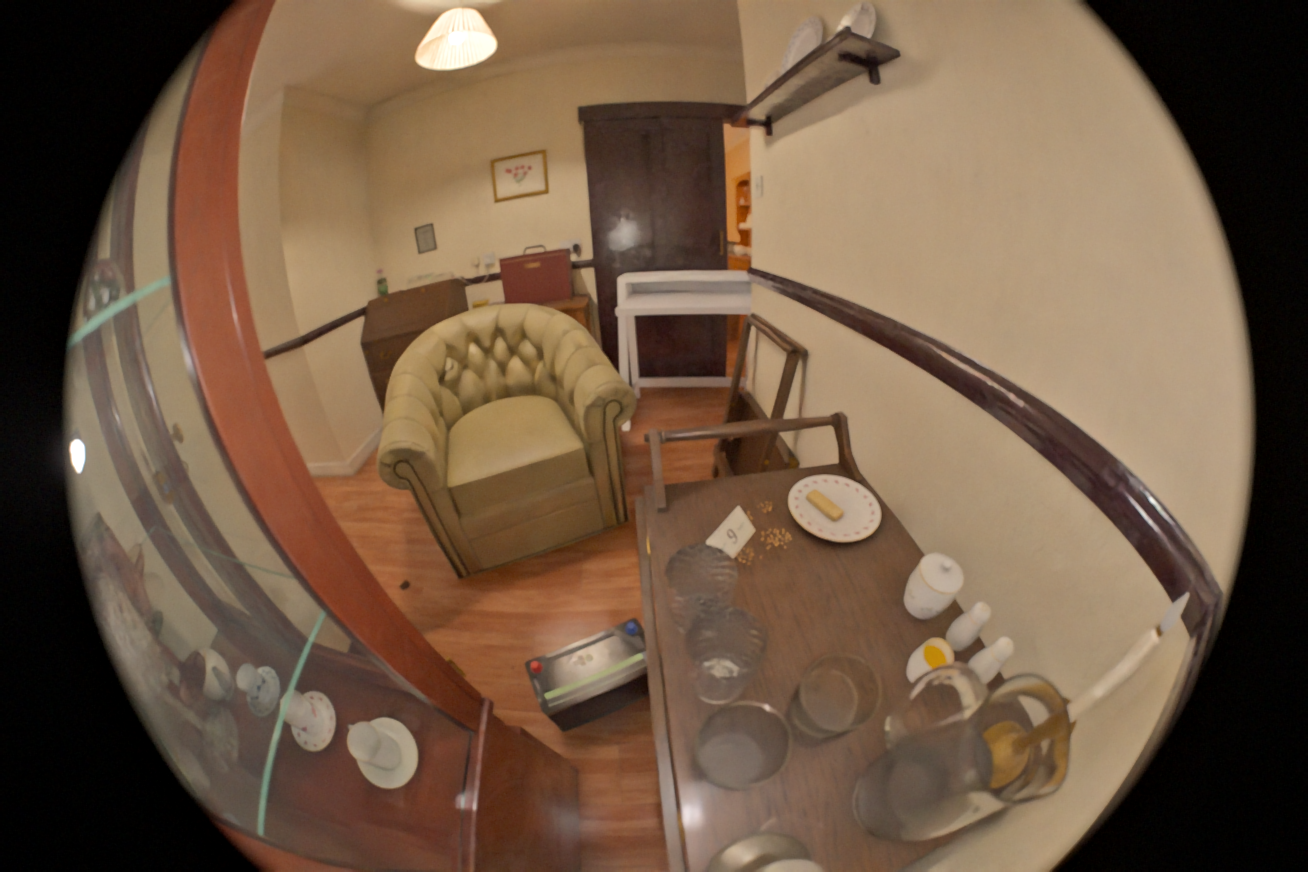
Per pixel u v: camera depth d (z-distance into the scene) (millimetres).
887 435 696
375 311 2050
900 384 637
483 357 1657
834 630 374
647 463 1953
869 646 344
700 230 2323
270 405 157
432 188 1972
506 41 1282
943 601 324
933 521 548
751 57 910
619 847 476
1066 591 231
